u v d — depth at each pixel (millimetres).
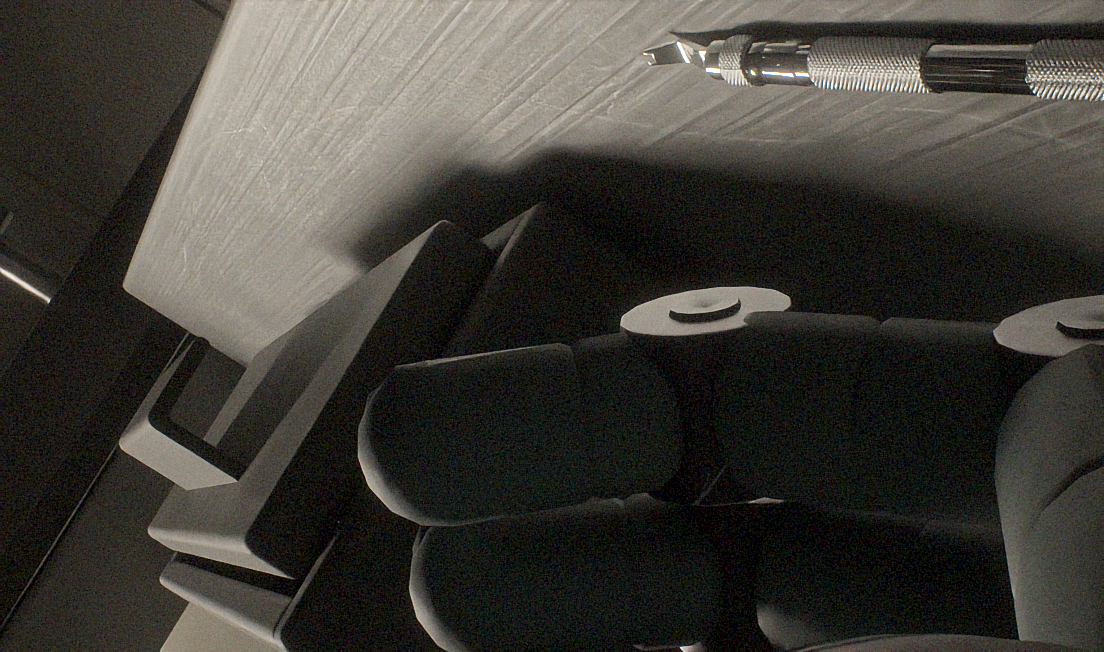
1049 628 101
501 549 163
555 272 384
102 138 1582
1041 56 231
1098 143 253
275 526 380
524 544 164
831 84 263
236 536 395
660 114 330
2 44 1569
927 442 141
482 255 395
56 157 1571
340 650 367
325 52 404
